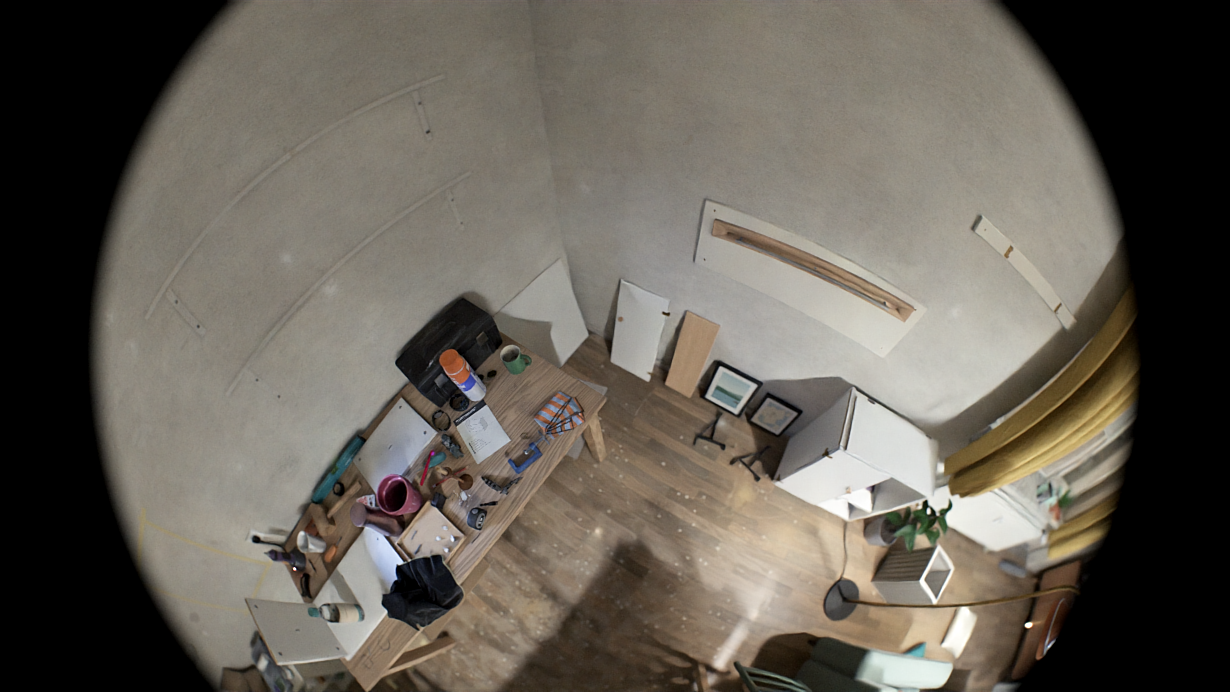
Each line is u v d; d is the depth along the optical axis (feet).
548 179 4.394
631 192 3.900
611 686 3.174
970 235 1.513
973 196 1.271
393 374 3.602
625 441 5.833
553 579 4.377
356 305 2.738
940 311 2.236
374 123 1.881
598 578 4.392
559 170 4.258
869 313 2.910
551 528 4.912
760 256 3.413
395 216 2.687
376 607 2.035
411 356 3.341
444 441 3.213
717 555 4.511
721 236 3.479
